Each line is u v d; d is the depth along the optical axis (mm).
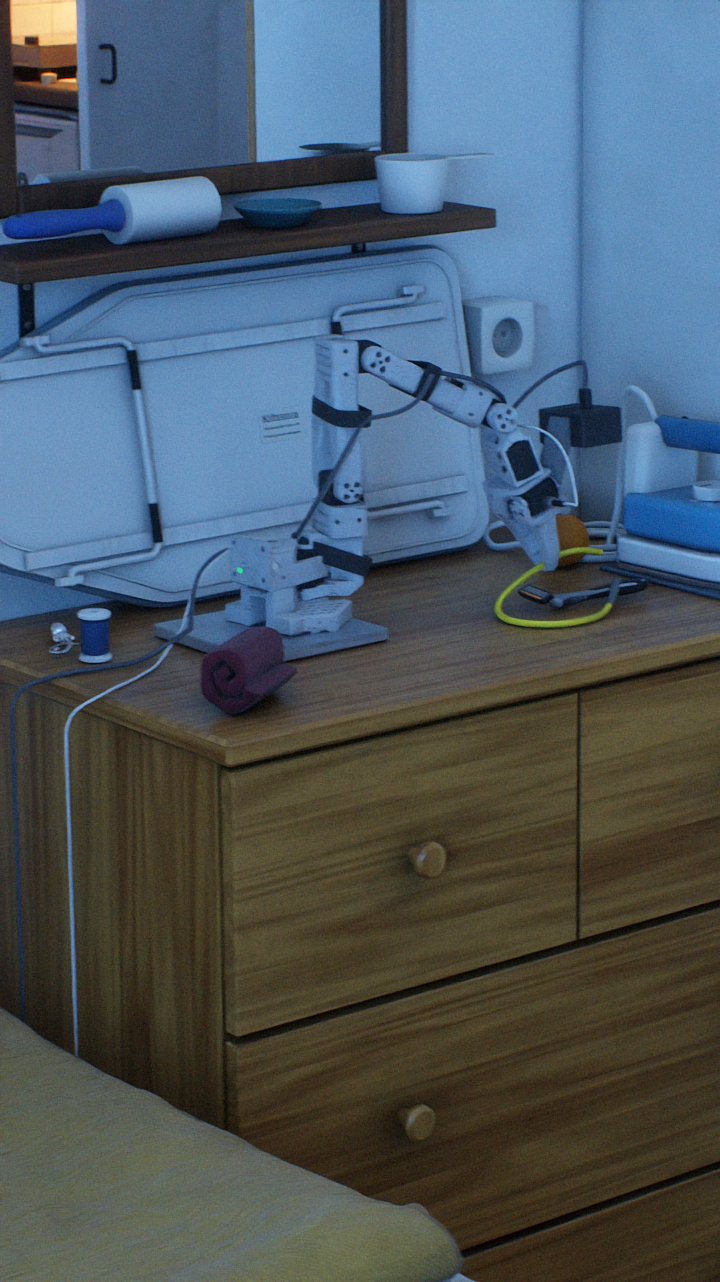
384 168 3229
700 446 3237
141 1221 2432
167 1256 2373
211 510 3189
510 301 3402
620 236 3437
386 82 3282
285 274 3239
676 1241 3195
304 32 3217
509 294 3452
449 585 3249
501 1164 3035
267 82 3202
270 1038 2841
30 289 3096
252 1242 2363
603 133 3432
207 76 3159
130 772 2877
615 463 3500
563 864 3009
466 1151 3005
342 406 3021
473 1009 2977
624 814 3043
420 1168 2975
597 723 3001
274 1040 2844
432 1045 2955
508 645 3031
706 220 3336
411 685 2906
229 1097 2844
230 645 2816
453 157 3258
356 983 2887
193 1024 2865
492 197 3413
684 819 3091
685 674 3056
